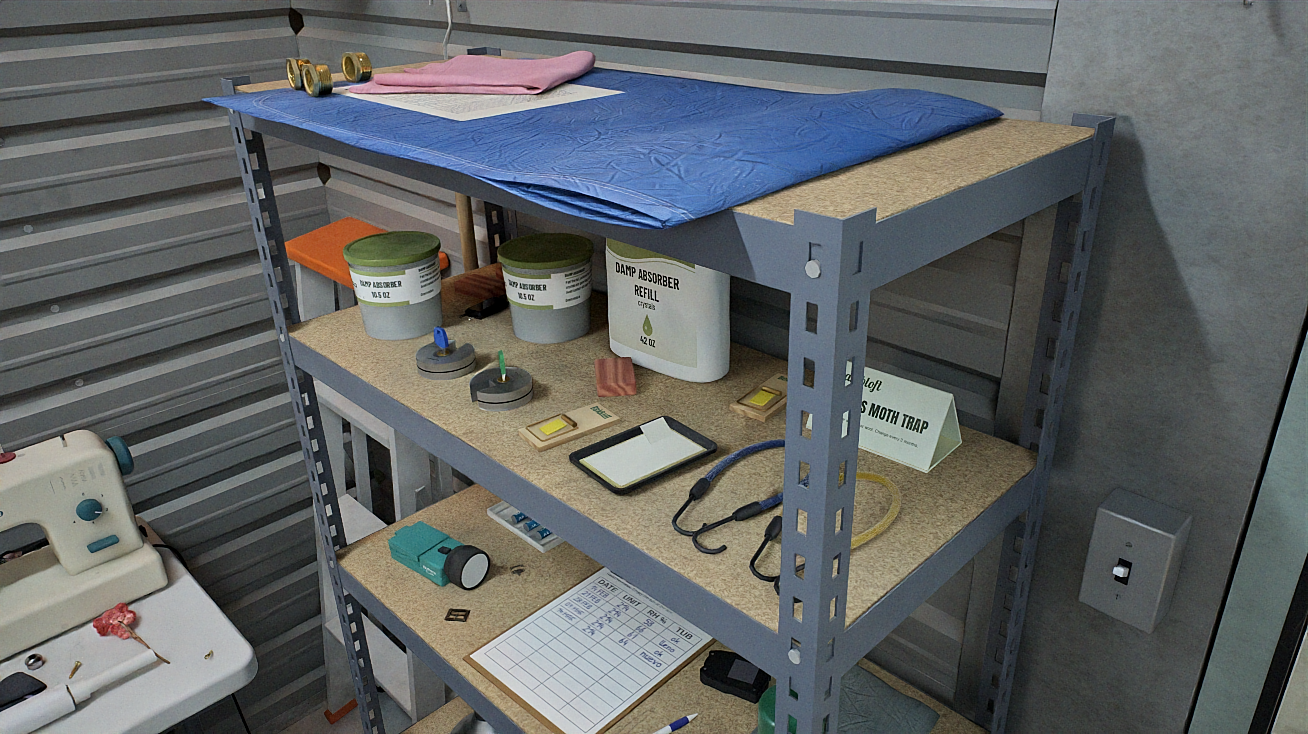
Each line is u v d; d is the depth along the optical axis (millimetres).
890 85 962
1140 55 769
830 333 562
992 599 1055
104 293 1753
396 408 1064
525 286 1154
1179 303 808
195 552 2030
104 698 1408
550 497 874
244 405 2011
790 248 566
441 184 836
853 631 705
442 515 1509
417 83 1038
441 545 1375
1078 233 791
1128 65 777
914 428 903
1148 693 951
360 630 1511
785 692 707
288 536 2159
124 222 1732
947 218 621
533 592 1328
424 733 1634
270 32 1821
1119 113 794
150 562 1598
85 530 1545
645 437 951
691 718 1103
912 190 620
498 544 1434
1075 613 983
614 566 831
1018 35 834
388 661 2056
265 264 1212
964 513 829
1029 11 819
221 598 2106
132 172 1709
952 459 912
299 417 1308
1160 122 774
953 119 779
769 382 1059
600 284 1393
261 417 2027
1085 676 999
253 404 2024
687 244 630
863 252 555
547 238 1224
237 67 1785
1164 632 917
